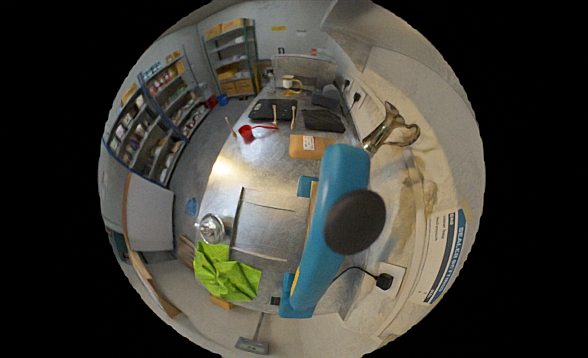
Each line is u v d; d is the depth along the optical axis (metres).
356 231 0.069
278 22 0.523
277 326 0.302
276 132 0.438
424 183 0.107
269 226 0.245
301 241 0.233
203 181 1.212
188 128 1.498
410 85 0.090
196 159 1.344
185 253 0.725
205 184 1.198
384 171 0.243
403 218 0.148
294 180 0.359
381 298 0.083
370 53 0.174
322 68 0.434
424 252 0.058
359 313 0.097
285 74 0.510
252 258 0.209
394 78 0.133
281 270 0.201
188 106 1.164
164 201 0.806
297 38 0.898
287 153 0.398
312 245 0.114
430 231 0.065
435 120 0.060
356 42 0.152
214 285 0.182
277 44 1.044
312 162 0.388
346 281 0.225
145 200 0.466
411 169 0.139
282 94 0.575
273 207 0.250
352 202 0.070
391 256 0.139
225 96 1.741
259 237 0.233
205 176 1.242
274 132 0.438
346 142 0.437
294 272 0.200
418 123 0.110
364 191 0.072
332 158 0.107
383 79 0.182
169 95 0.761
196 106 1.607
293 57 0.390
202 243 0.251
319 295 0.111
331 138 0.439
